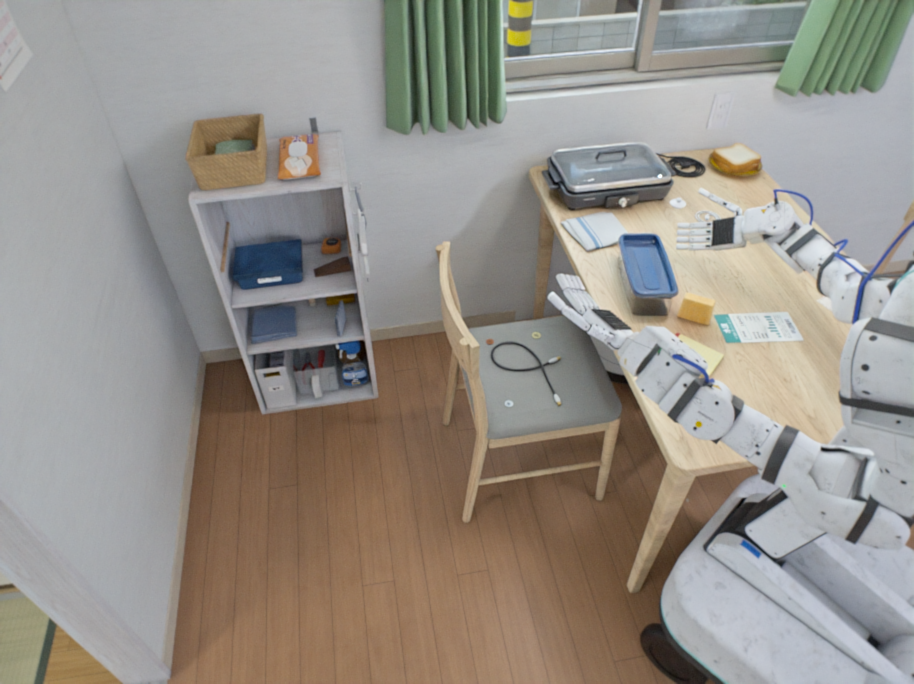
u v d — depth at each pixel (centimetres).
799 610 139.9
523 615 181.3
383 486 211.9
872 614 145.7
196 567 193.4
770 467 101.9
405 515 204.3
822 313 162.9
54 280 139.9
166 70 176.4
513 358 189.5
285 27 174.0
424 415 232.1
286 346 215.0
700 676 155.7
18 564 122.8
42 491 123.6
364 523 202.7
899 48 207.6
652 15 193.0
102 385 157.5
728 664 141.2
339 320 213.9
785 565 156.9
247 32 173.2
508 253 240.6
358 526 202.0
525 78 203.8
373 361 238.6
